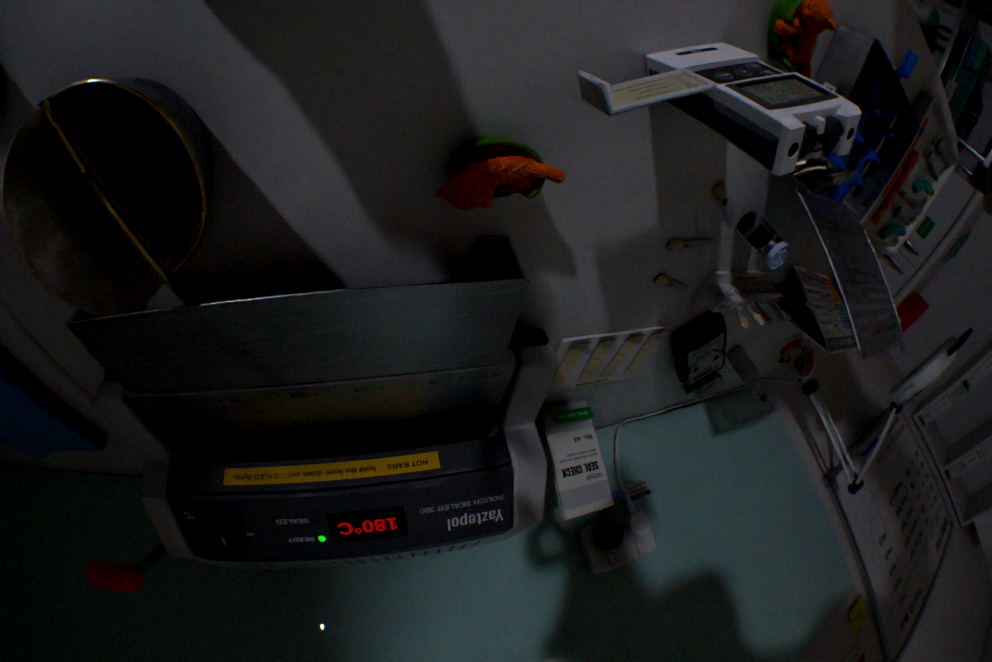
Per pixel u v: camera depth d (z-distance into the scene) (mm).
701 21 128
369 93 141
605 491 418
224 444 274
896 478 581
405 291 185
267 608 347
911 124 155
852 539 466
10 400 168
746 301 324
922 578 354
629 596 427
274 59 114
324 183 172
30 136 52
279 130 142
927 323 825
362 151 164
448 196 161
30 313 145
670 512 523
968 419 579
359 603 382
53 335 169
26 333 161
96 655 191
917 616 284
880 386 862
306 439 295
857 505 528
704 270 312
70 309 162
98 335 141
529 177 176
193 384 199
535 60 144
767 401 717
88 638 201
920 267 675
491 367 266
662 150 198
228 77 112
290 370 213
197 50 96
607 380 443
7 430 184
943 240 556
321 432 289
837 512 525
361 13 110
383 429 308
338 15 108
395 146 167
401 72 137
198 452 277
